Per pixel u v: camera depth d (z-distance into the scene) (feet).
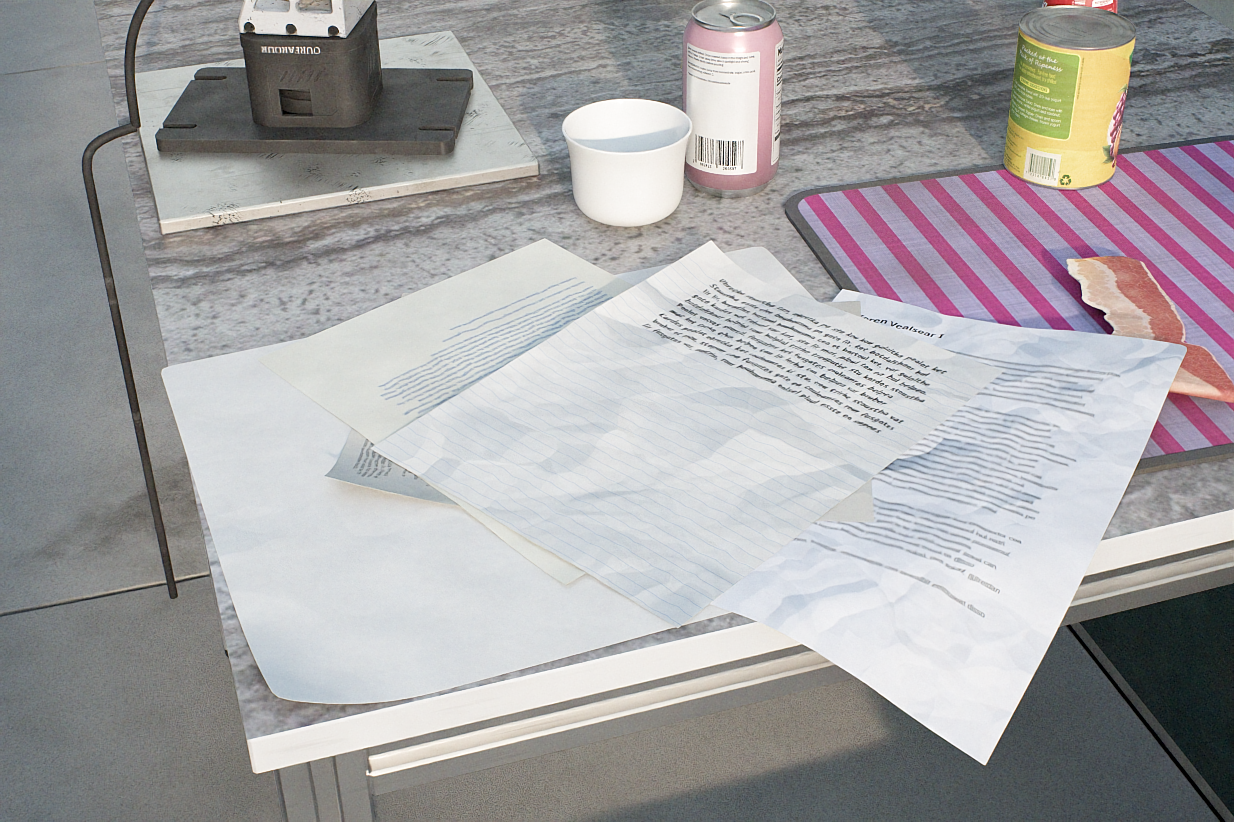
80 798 6.373
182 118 4.036
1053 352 3.189
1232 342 3.274
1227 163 3.912
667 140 3.751
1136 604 2.964
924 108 4.203
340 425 3.092
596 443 3.024
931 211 3.729
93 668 6.962
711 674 2.719
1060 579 2.742
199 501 2.912
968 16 4.704
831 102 4.237
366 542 2.812
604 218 3.654
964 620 2.690
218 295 3.486
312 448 3.034
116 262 9.771
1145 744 6.546
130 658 7.011
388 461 2.994
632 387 3.171
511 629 2.631
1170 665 6.396
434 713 2.530
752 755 6.527
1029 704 6.736
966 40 4.561
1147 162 3.919
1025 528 2.812
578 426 3.067
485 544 2.804
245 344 3.329
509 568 2.753
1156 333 3.216
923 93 4.278
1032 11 3.800
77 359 8.916
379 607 2.677
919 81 4.339
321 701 2.456
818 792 6.366
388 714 2.503
